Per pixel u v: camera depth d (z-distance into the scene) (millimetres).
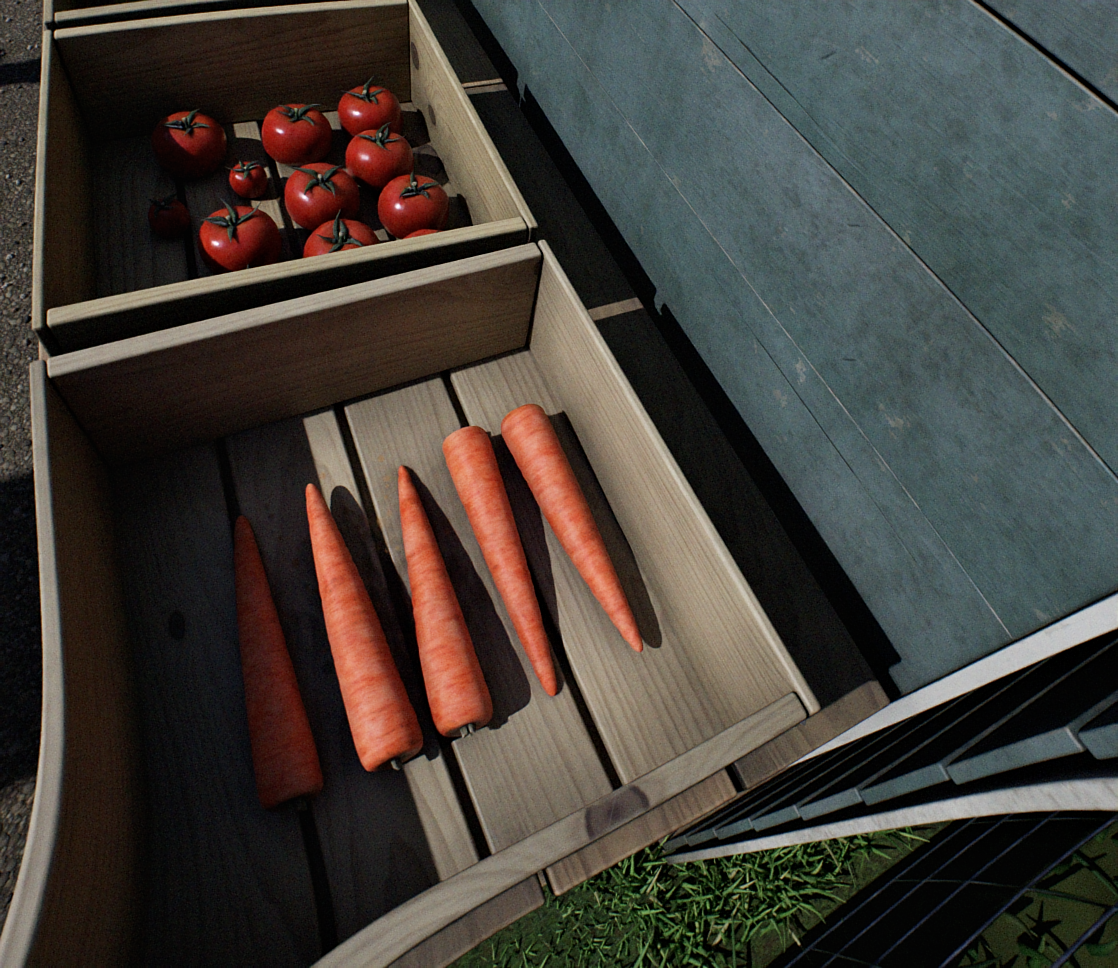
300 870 351
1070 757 392
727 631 389
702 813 401
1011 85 322
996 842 1031
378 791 378
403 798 378
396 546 465
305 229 627
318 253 560
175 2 626
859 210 420
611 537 489
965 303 366
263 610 410
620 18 608
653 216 631
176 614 419
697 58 526
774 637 354
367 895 349
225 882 345
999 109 329
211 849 351
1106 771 349
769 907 967
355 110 677
